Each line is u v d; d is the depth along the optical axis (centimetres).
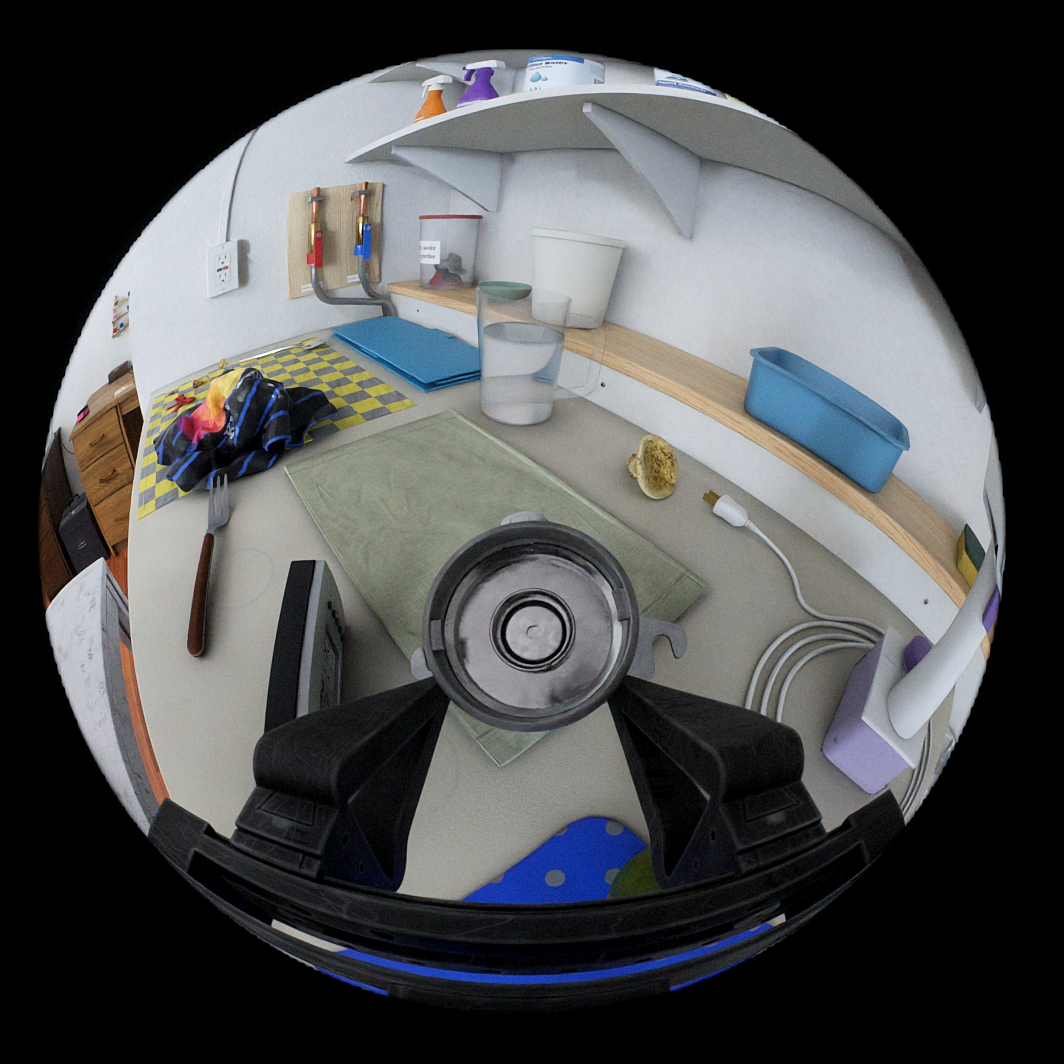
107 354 111.6
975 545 24.2
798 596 32.1
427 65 30.5
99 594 28.6
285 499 36.2
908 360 31.2
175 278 48.0
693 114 19.7
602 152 48.6
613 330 60.6
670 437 50.2
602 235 58.8
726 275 47.4
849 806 17.2
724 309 50.4
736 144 24.5
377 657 25.6
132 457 121.9
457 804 19.2
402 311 85.7
